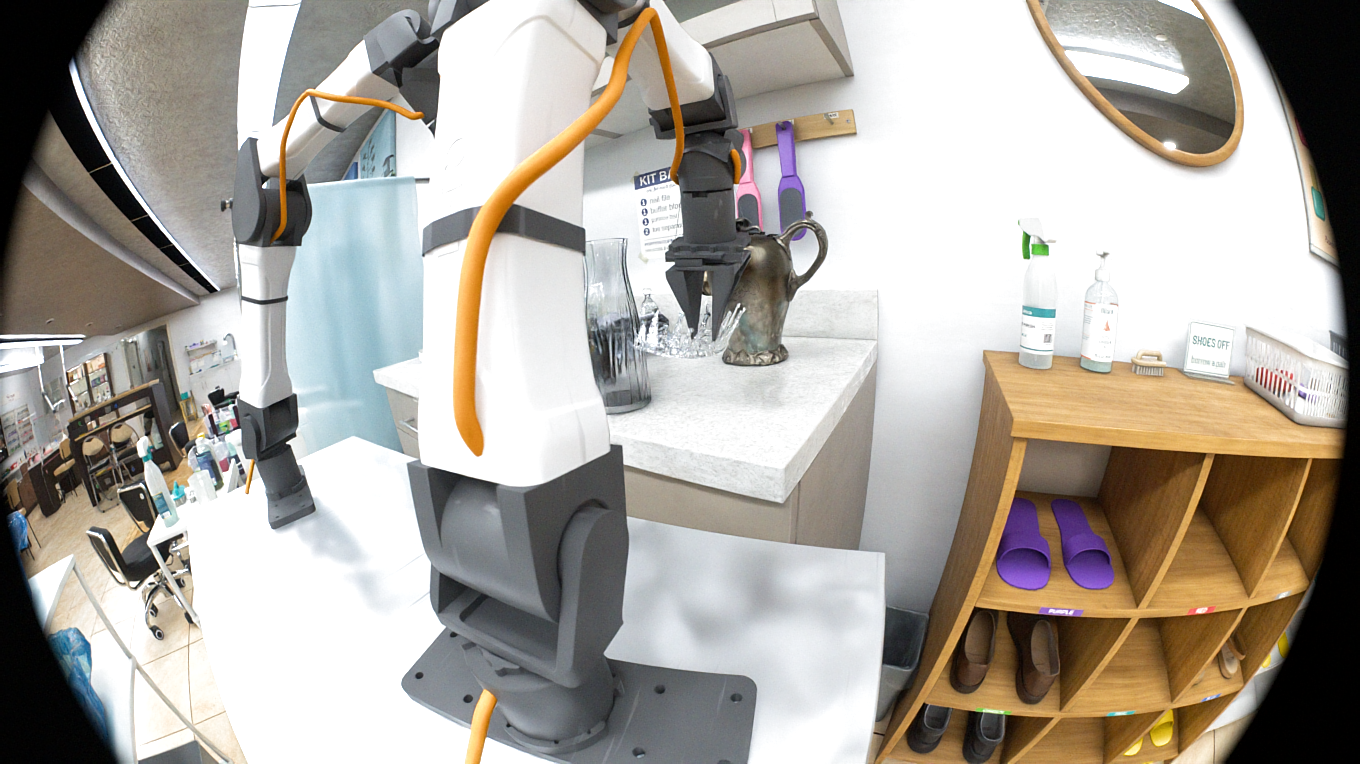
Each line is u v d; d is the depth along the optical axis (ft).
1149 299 1.243
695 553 0.984
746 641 0.691
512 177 0.346
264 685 0.421
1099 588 1.027
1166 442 0.704
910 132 1.910
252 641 0.526
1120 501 1.279
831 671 0.583
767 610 0.764
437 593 0.485
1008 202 1.698
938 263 2.068
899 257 2.201
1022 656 1.486
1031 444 1.874
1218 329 0.793
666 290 3.286
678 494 1.420
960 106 1.668
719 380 1.880
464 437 0.388
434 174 0.418
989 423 1.705
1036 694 1.173
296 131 0.852
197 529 0.911
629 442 1.364
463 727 0.491
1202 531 0.824
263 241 0.924
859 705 0.497
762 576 0.870
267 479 1.174
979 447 1.938
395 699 0.519
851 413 1.781
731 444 1.212
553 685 0.421
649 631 0.743
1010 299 1.852
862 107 2.020
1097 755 0.816
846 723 0.469
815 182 2.363
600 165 3.310
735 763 0.417
